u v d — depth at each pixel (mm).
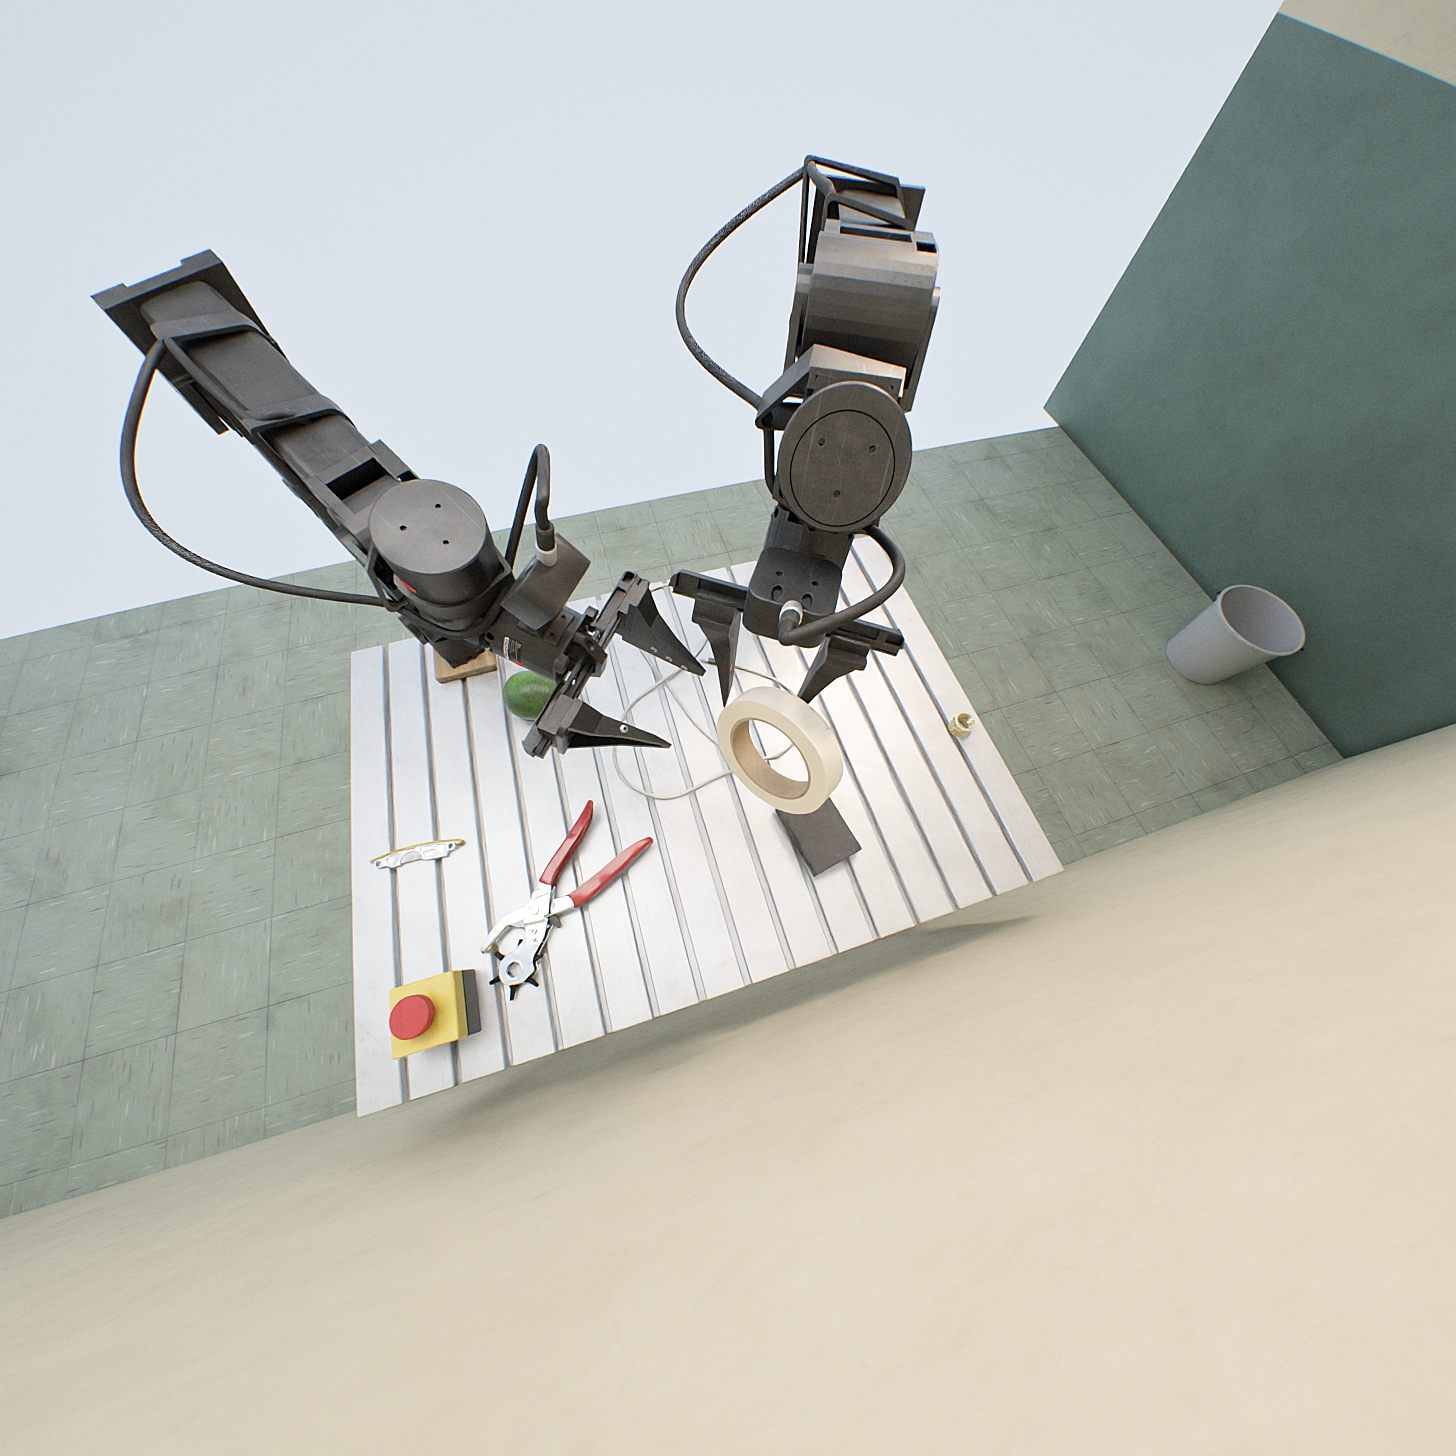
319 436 322
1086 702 1618
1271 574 1624
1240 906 377
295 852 1341
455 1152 440
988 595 1793
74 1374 215
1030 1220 140
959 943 682
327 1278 251
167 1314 259
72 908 1258
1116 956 366
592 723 337
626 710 688
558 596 273
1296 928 288
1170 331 1706
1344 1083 146
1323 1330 85
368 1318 199
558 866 579
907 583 1804
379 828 615
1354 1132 126
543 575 267
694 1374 124
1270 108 1300
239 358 320
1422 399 1205
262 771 1434
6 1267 491
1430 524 1253
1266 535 1609
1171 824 1452
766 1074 376
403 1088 507
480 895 586
